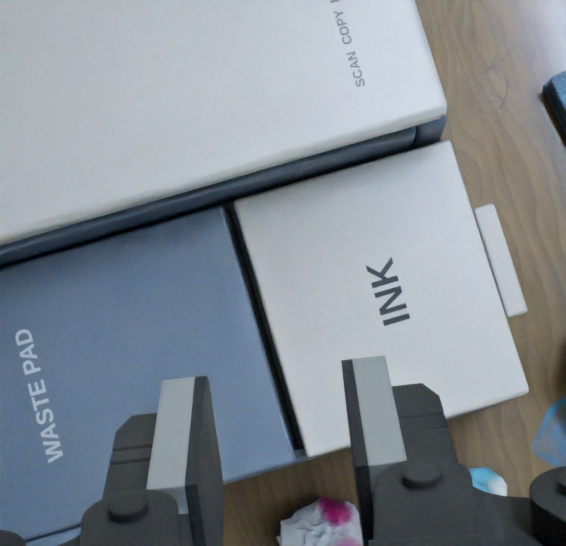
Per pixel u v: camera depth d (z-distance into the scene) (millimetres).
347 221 552
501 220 682
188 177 522
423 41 530
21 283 551
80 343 548
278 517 663
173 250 552
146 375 546
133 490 180
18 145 524
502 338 545
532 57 693
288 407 549
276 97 527
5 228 519
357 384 205
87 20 531
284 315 546
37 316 550
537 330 674
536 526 168
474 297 548
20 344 548
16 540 172
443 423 199
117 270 552
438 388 542
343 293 548
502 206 683
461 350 545
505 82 691
